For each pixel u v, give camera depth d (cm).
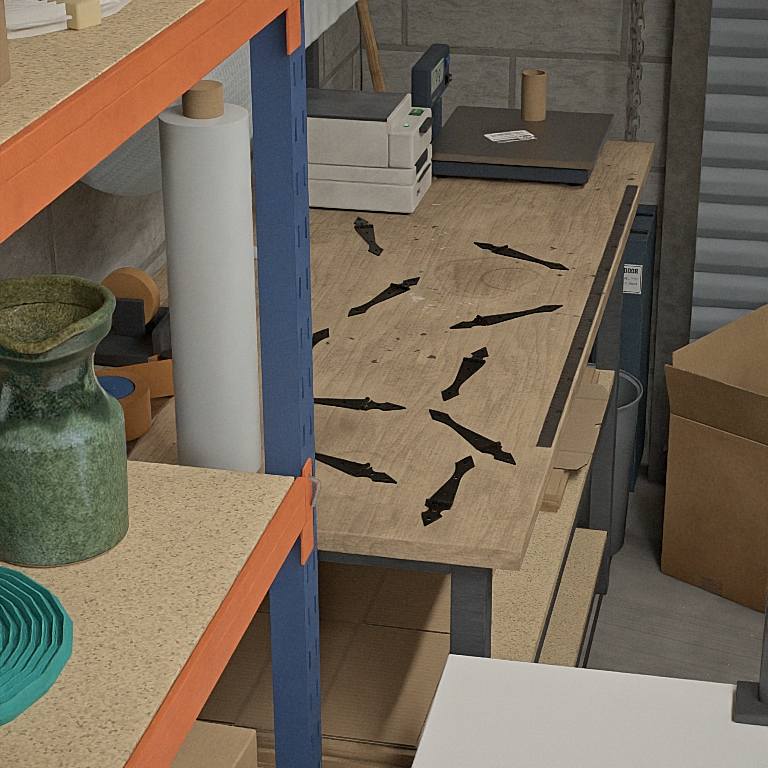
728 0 360.6
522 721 182.2
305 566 183.1
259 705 232.4
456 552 197.1
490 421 224.4
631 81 358.2
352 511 203.7
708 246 381.6
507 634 257.8
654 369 392.6
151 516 171.1
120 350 240.0
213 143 187.9
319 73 355.5
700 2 360.1
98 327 157.0
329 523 201.2
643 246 365.5
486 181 309.4
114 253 255.6
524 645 255.2
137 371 227.6
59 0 130.7
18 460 157.8
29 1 131.0
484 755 177.1
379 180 292.2
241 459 203.1
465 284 266.2
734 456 345.6
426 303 259.6
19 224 107.4
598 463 348.4
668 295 385.3
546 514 289.7
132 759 136.7
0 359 155.4
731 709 183.9
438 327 251.6
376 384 234.6
